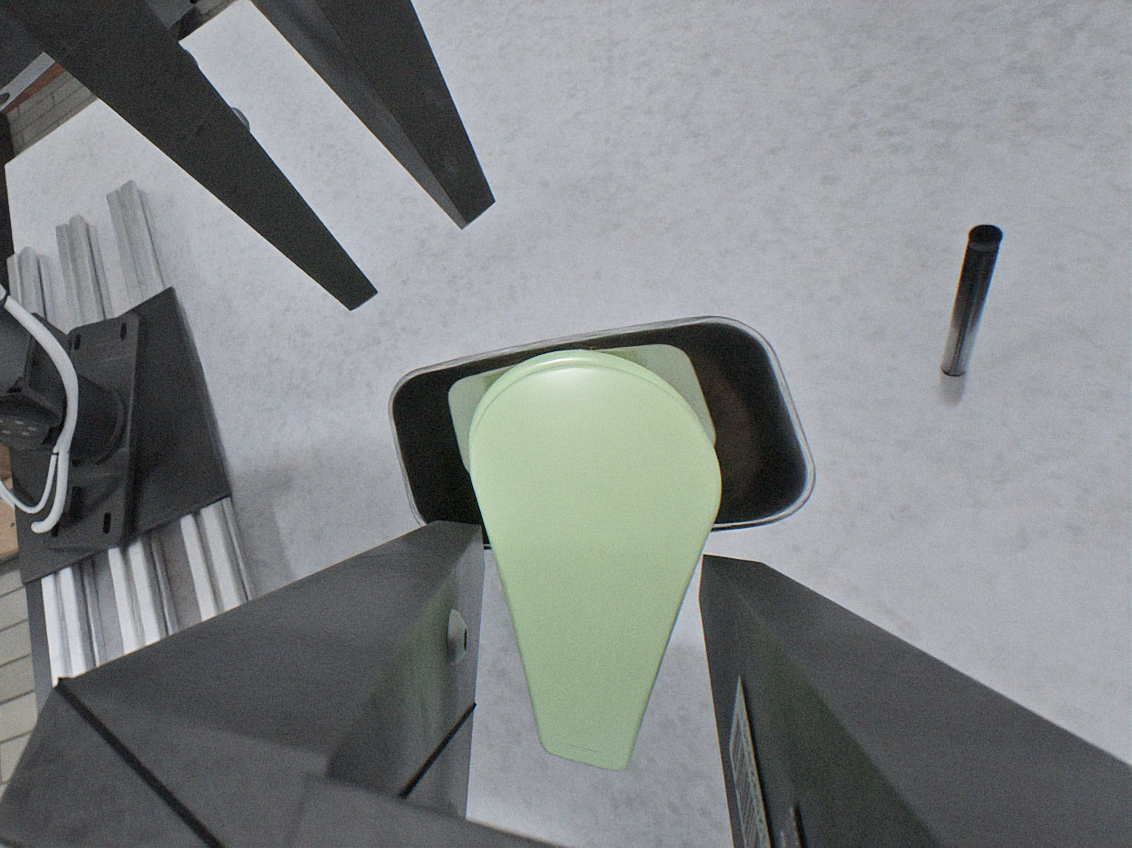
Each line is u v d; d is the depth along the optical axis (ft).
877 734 0.181
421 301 1.904
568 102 1.910
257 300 2.188
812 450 1.363
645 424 0.325
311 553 1.789
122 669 0.199
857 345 1.391
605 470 0.327
